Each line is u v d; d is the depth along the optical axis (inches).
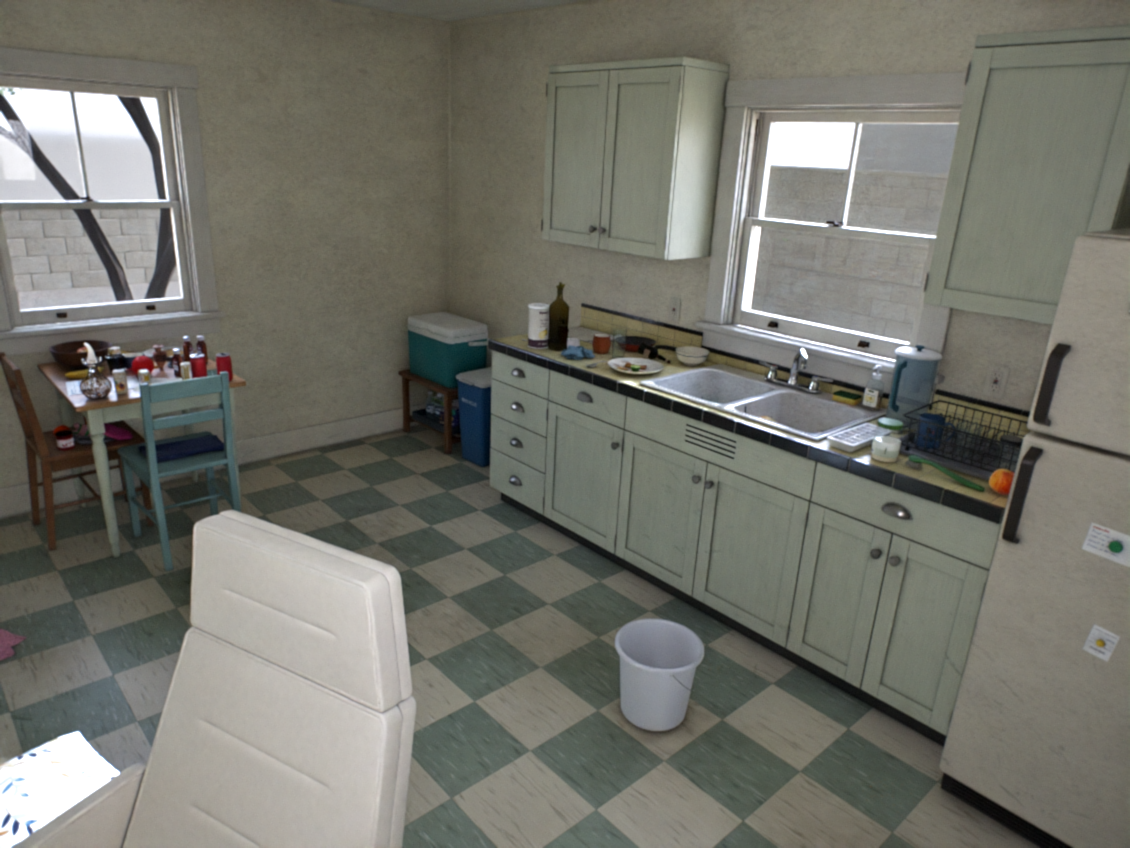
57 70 136.64
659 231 133.10
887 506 97.68
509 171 178.80
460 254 199.37
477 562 142.26
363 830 49.63
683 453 122.28
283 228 171.81
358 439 198.59
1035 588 80.30
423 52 182.49
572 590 134.62
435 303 203.93
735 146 132.33
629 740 100.69
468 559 143.15
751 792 93.32
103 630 117.84
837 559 105.53
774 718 105.93
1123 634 75.10
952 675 96.12
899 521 97.48
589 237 145.93
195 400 139.90
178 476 170.61
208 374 144.91
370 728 49.96
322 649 50.90
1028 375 105.94
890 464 99.09
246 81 158.53
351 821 50.04
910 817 90.81
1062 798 82.28
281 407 183.07
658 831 87.31
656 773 95.51
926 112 112.91
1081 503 75.65
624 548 136.82
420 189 191.82
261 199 166.94
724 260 138.39
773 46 124.57
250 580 52.92
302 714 52.41
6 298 142.18
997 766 86.88
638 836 86.55
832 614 107.78
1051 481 77.27
